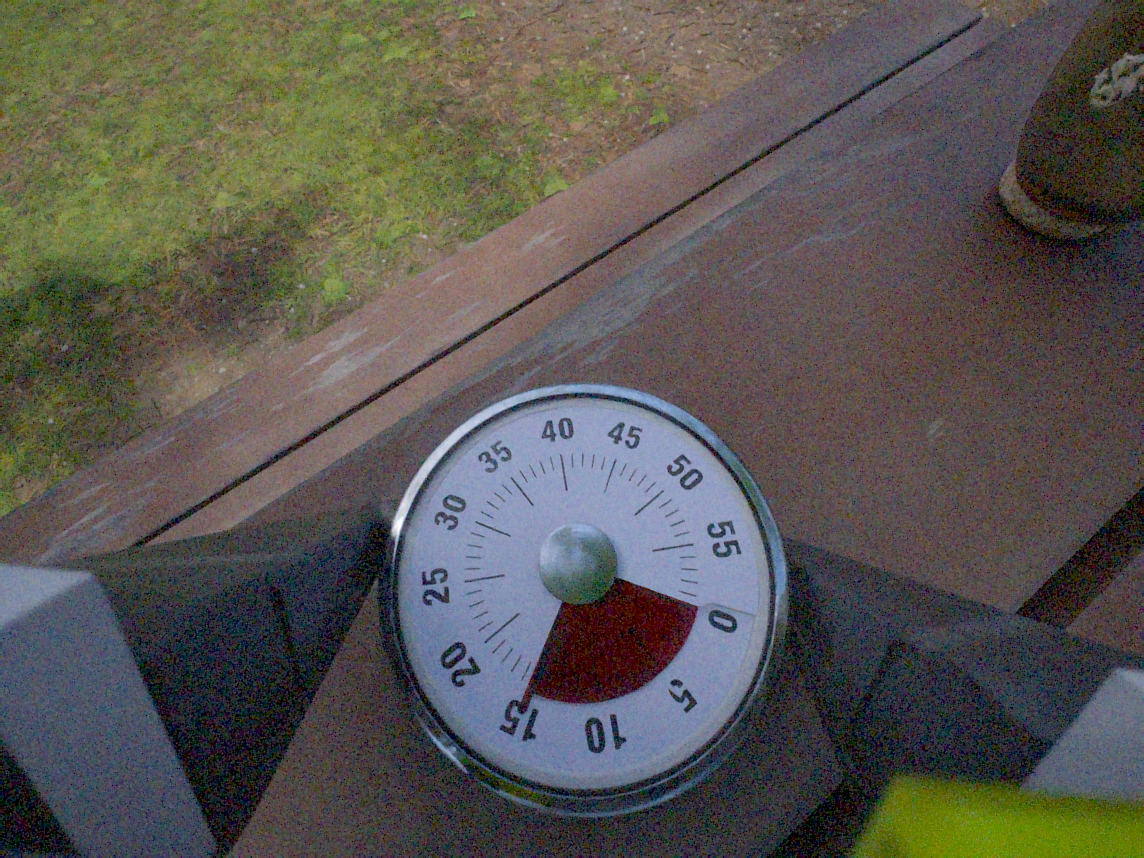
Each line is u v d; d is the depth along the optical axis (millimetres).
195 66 1541
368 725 94
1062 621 94
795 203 140
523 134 1283
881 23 679
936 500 103
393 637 73
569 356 124
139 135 1415
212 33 1614
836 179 142
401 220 1187
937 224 133
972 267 126
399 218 1189
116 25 1684
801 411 113
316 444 476
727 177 588
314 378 508
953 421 110
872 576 68
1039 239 128
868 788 54
